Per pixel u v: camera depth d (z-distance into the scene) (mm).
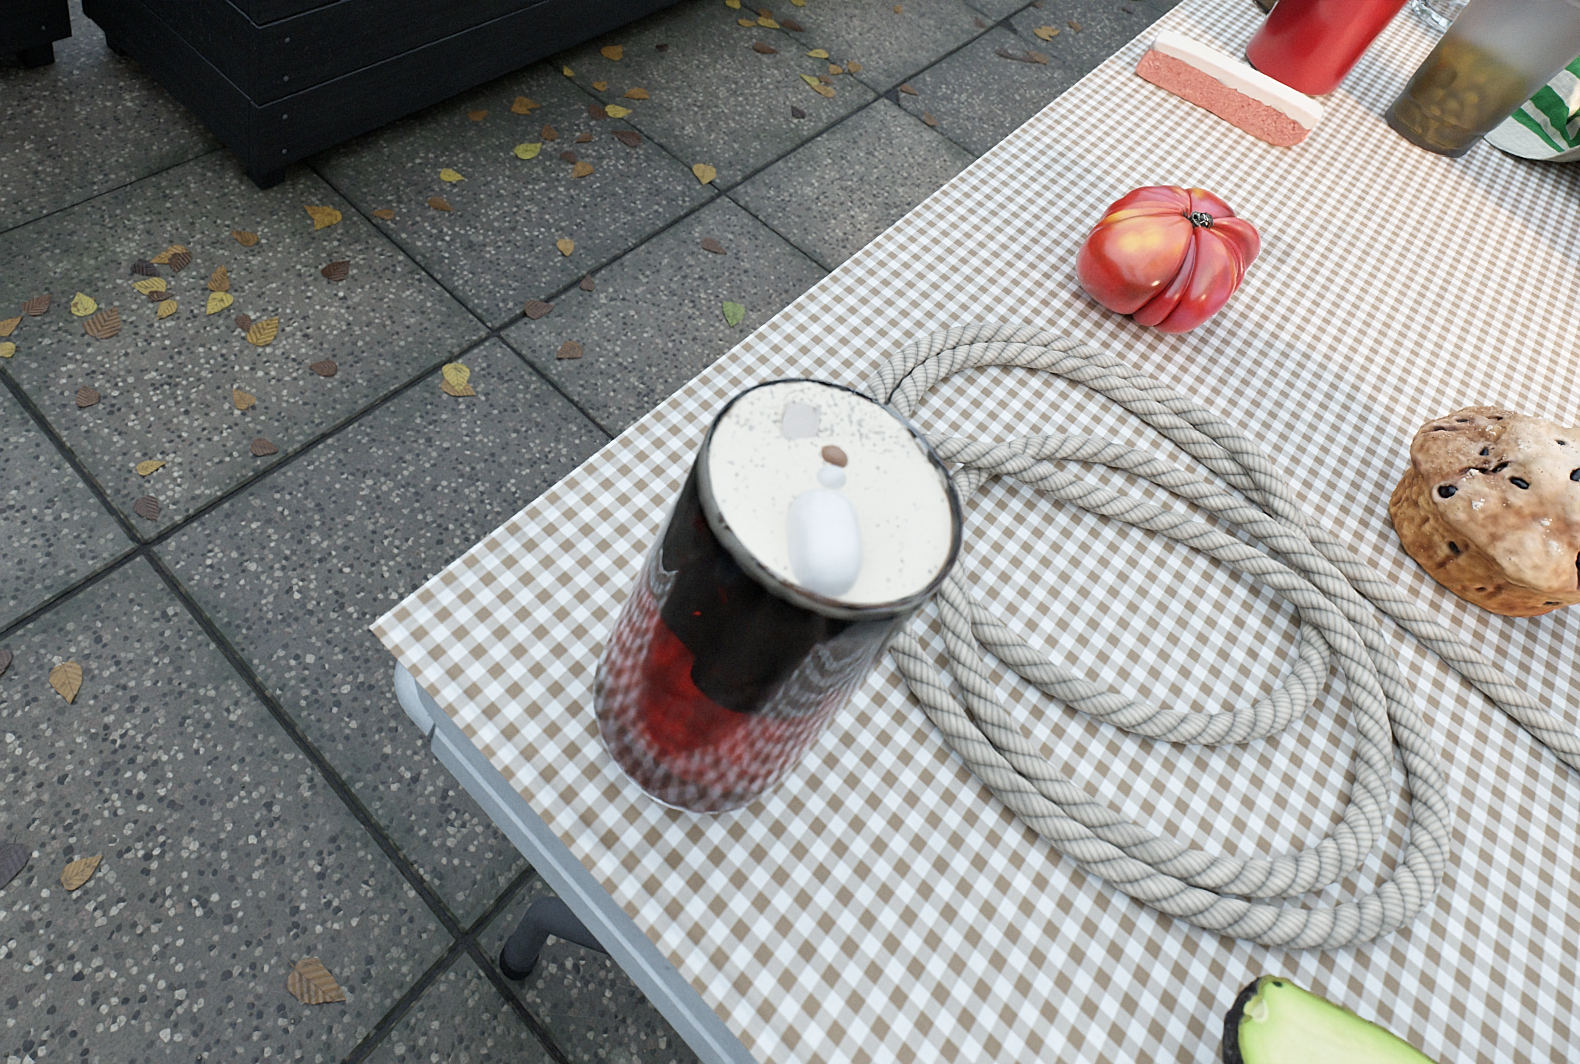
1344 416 568
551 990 948
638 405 1434
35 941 897
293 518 1213
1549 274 713
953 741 386
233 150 1525
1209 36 862
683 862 344
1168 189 595
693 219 1724
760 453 282
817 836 359
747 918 337
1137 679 428
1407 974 370
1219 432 514
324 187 1596
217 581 1143
